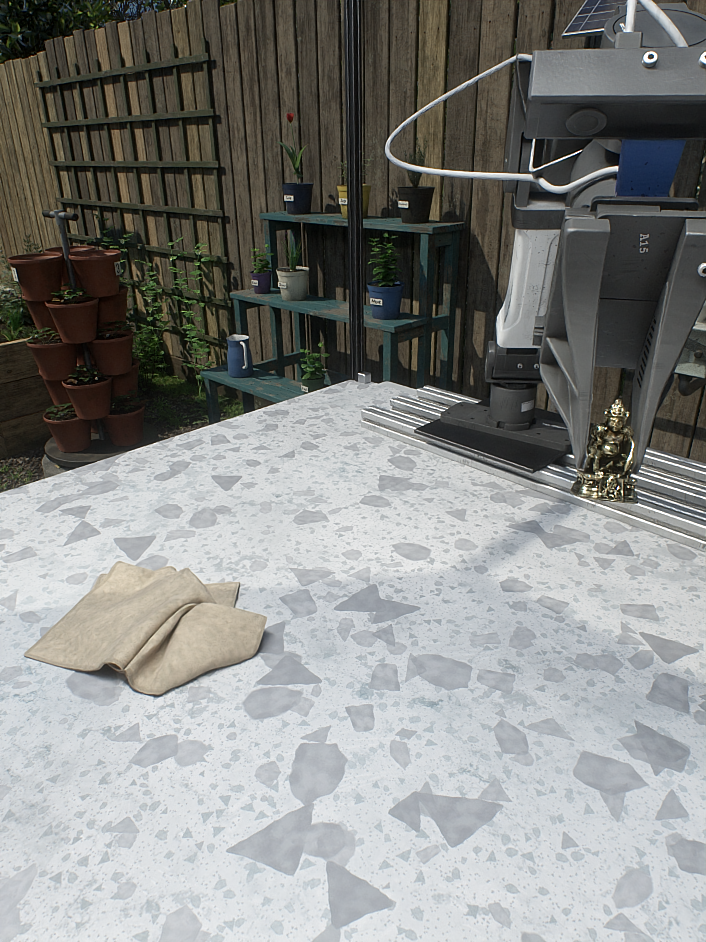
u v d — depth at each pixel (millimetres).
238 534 785
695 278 325
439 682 564
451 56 2246
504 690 554
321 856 427
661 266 343
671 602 656
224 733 519
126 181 3873
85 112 3946
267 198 3091
